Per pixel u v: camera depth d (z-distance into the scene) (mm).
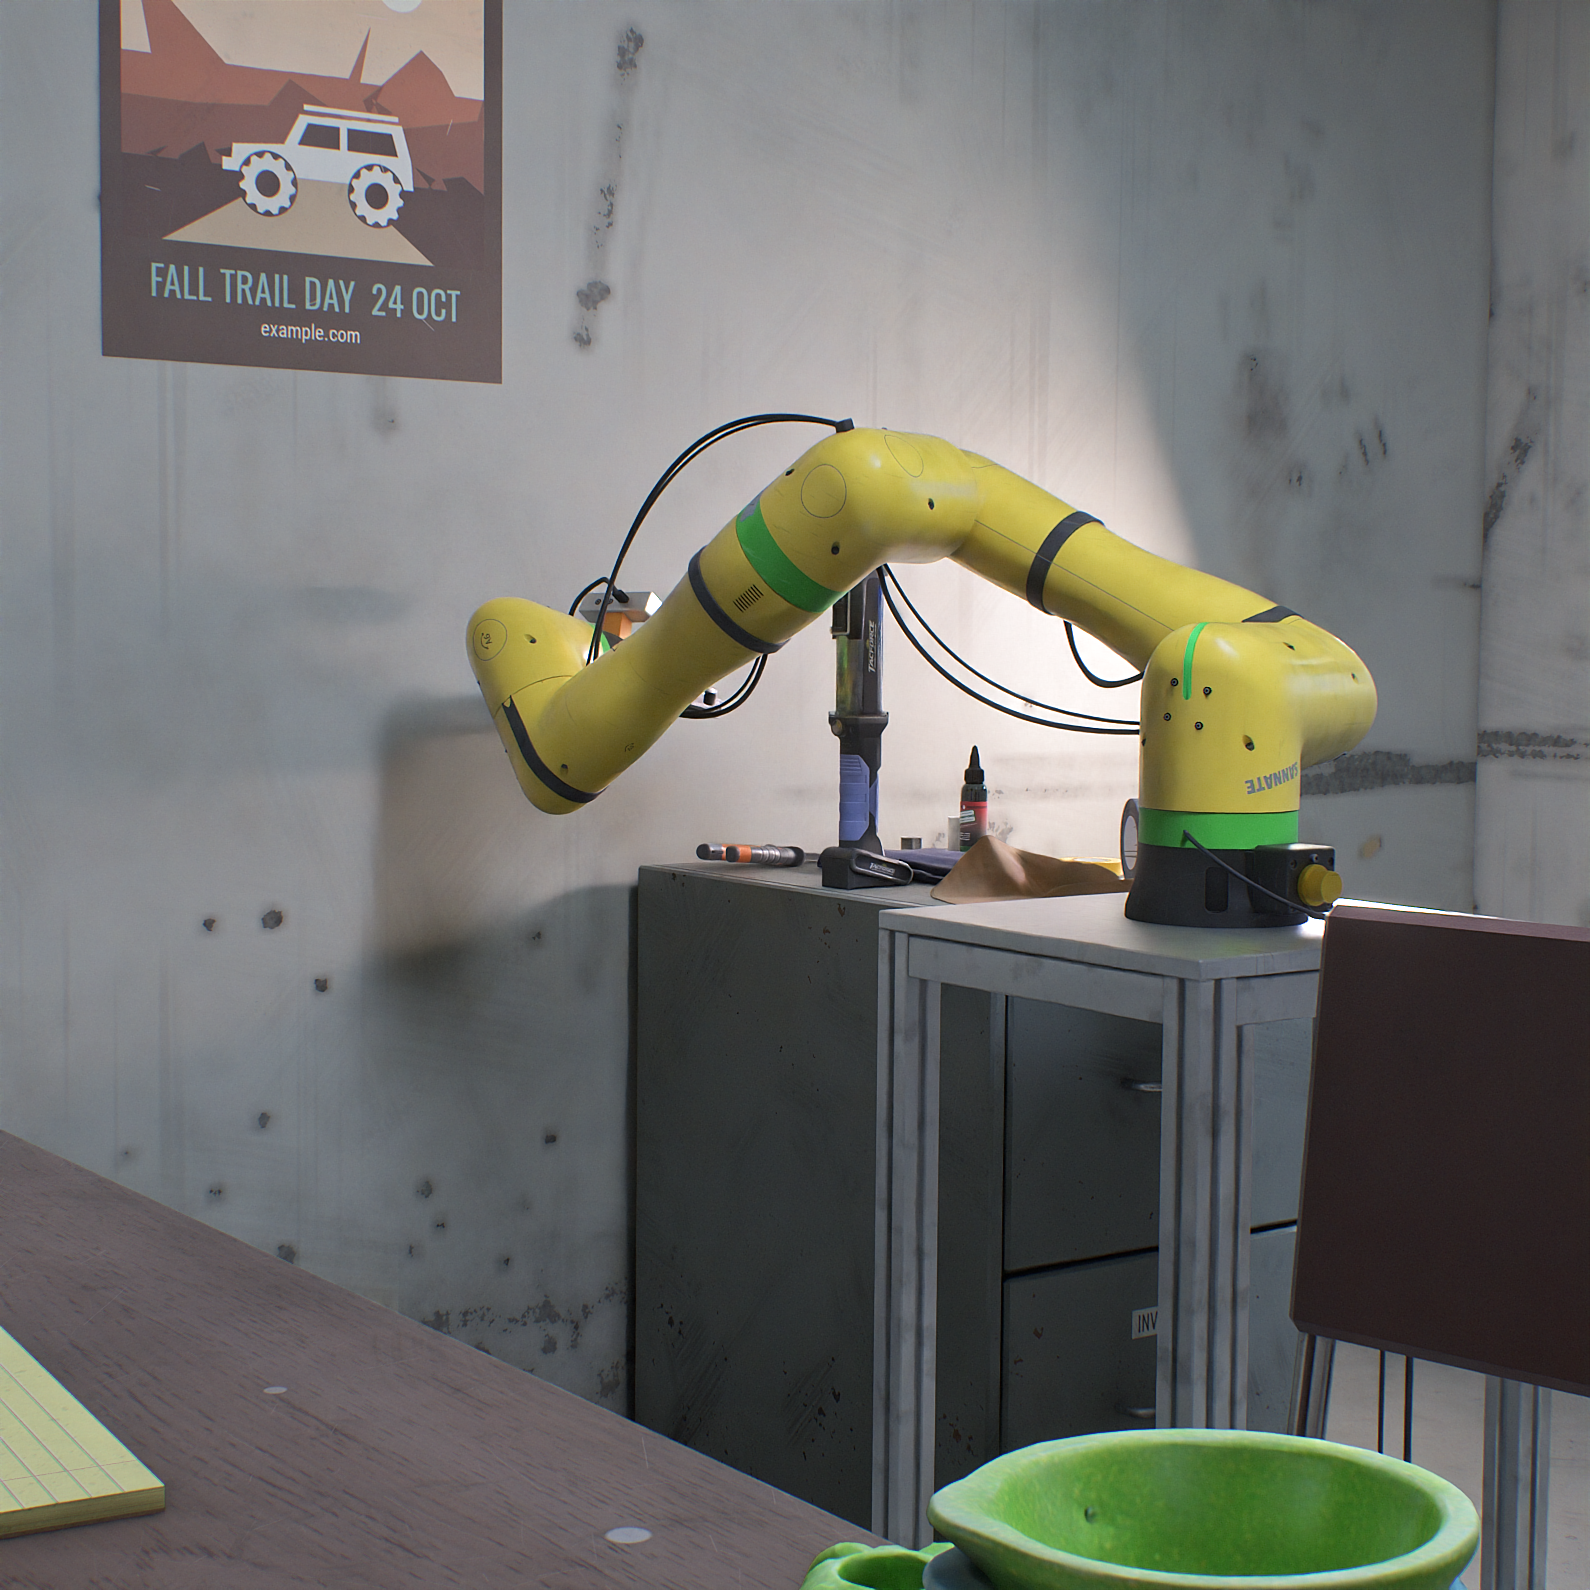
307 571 2738
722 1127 2854
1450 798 3826
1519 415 3776
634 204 2947
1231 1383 2541
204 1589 720
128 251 2603
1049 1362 2550
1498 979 1401
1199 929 2174
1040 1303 2539
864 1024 2645
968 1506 581
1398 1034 1439
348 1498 795
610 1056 2994
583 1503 793
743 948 2812
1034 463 3318
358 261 2750
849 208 3123
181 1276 1059
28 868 2581
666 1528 772
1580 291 3685
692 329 3002
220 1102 2715
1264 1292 2723
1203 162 3460
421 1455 836
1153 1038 2607
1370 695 2370
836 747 3159
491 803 2883
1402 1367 3546
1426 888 3806
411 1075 2845
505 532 2874
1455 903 3846
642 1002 2976
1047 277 3312
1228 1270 2014
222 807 2697
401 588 2803
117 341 2602
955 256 3223
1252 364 3535
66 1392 874
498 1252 2922
